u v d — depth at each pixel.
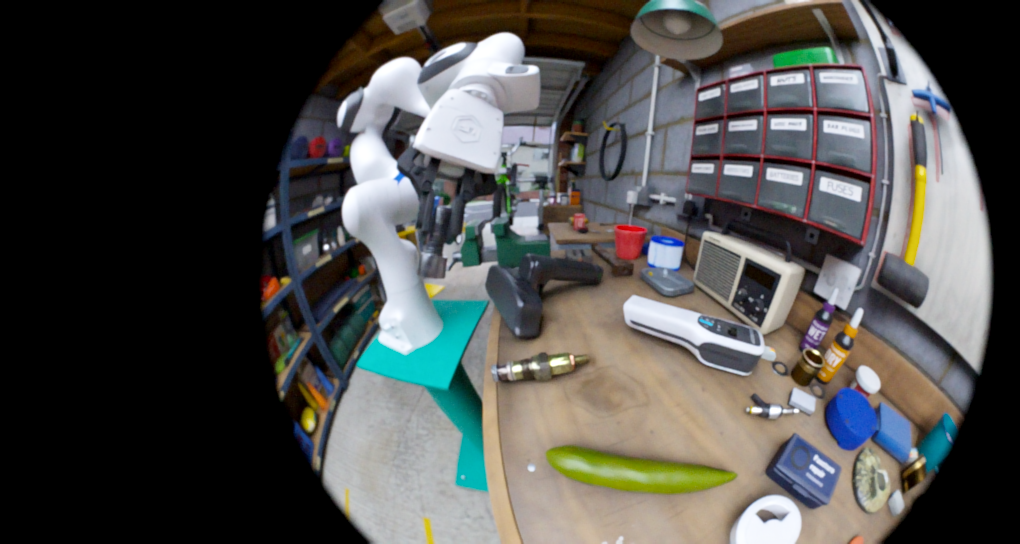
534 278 0.344
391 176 0.225
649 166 0.915
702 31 0.188
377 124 0.159
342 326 0.550
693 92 0.571
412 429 0.548
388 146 1.153
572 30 0.826
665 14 0.157
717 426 0.190
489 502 0.424
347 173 0.564
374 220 0.185
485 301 0.555
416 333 0.320
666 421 0.200
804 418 0.177
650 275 0.551
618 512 0.104
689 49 0.233
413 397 0.726
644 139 0.920
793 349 0.316
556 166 2.672
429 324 0.358
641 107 0.897
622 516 0.100
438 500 0.297
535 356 0.230
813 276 0.354
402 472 0.294
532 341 0.295
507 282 0.305
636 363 0.283
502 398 0.194
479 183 0.177
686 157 0.687
